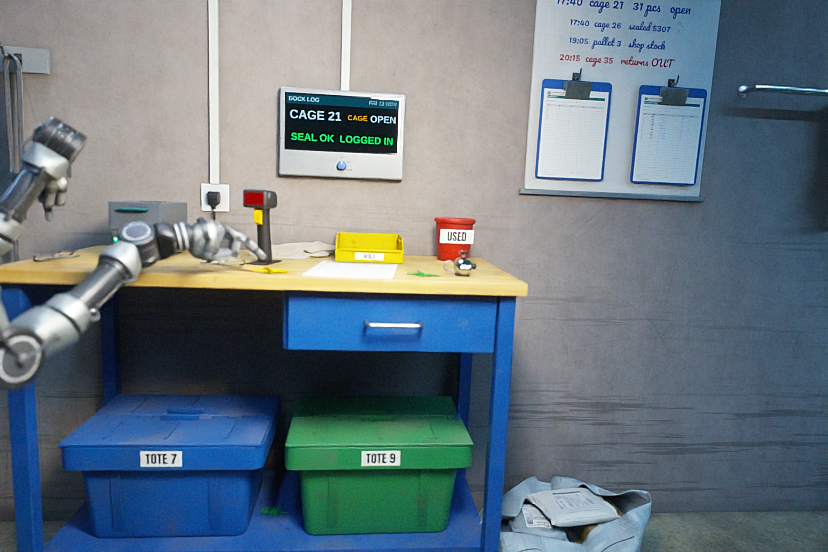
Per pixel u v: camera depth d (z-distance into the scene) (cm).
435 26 176.9
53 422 183.7
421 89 179.3
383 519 155.7
